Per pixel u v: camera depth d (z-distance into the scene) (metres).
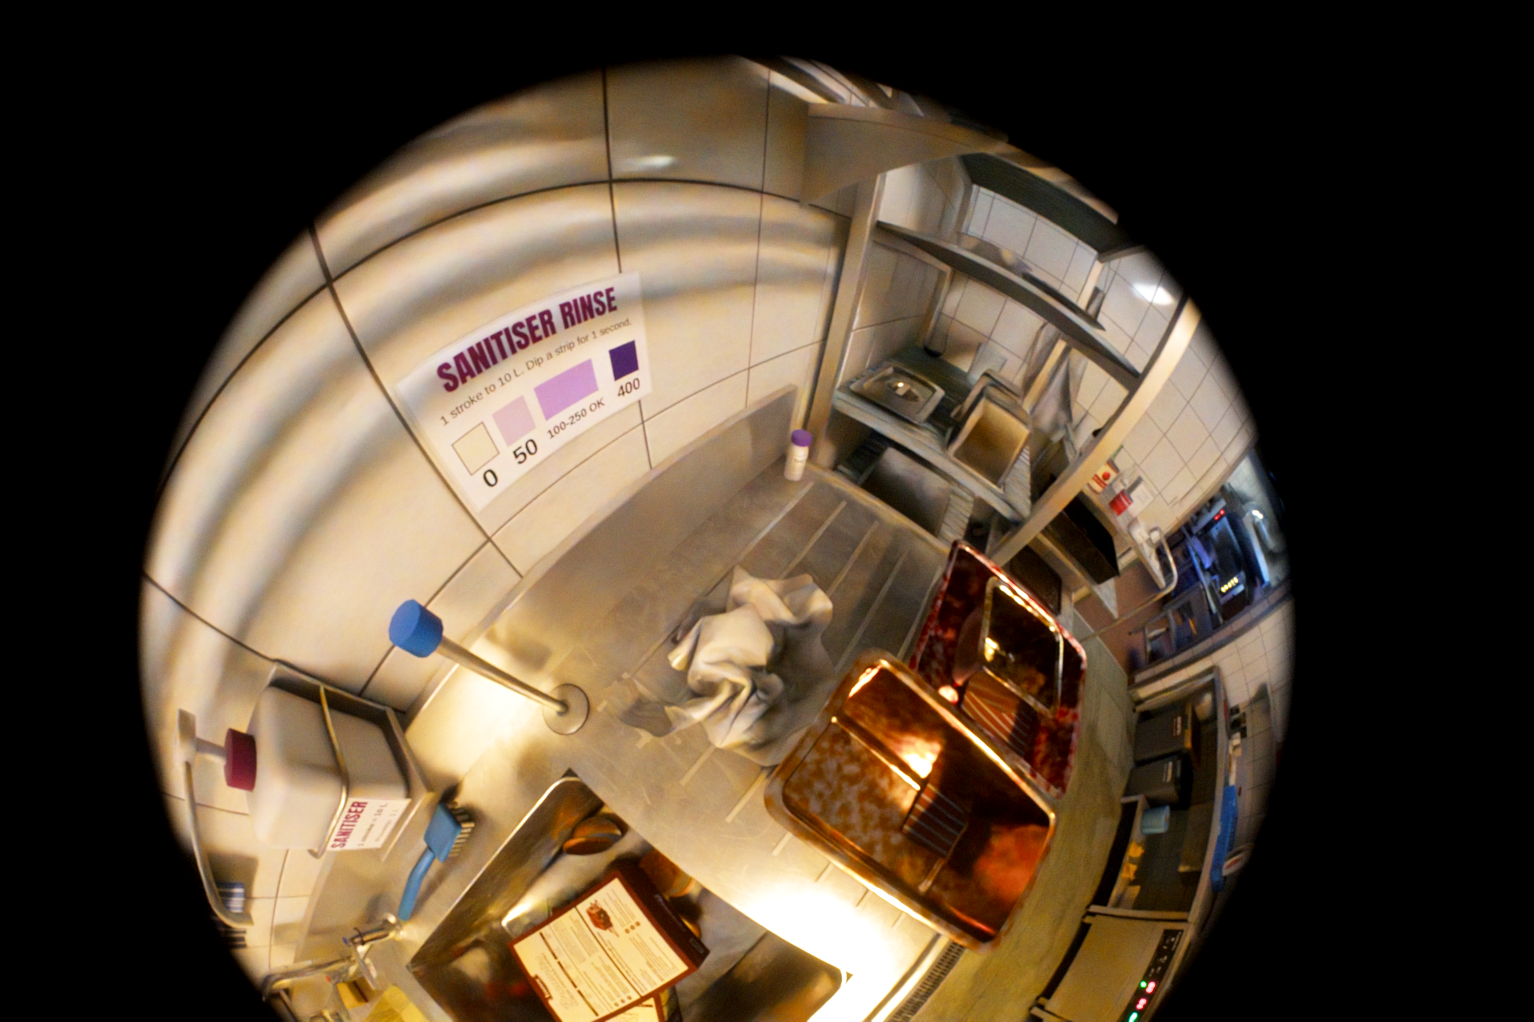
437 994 0.204
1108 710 1.208
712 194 0.126
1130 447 0.582
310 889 0.126
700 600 0.439
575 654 0.431
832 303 0.377
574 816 0.510
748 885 0.322
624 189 0.090
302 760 0.090
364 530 0.139
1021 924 0.795
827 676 0.386
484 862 0.312
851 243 0.243
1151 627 1.486
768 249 0.218
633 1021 0.314
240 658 0.065
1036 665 0.363
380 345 0.076
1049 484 1.007
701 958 0.353
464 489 0.193
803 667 0.409
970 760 0.262
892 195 0.190
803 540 0.510
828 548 0.505
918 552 0.511
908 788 0.360
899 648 0.440
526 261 0.104
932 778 0.337
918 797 0.355
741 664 0.366
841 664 0.427
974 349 0.923
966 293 0.714
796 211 0.180
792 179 0.131
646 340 0.227
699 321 0.254
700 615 0.416
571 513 0.313
